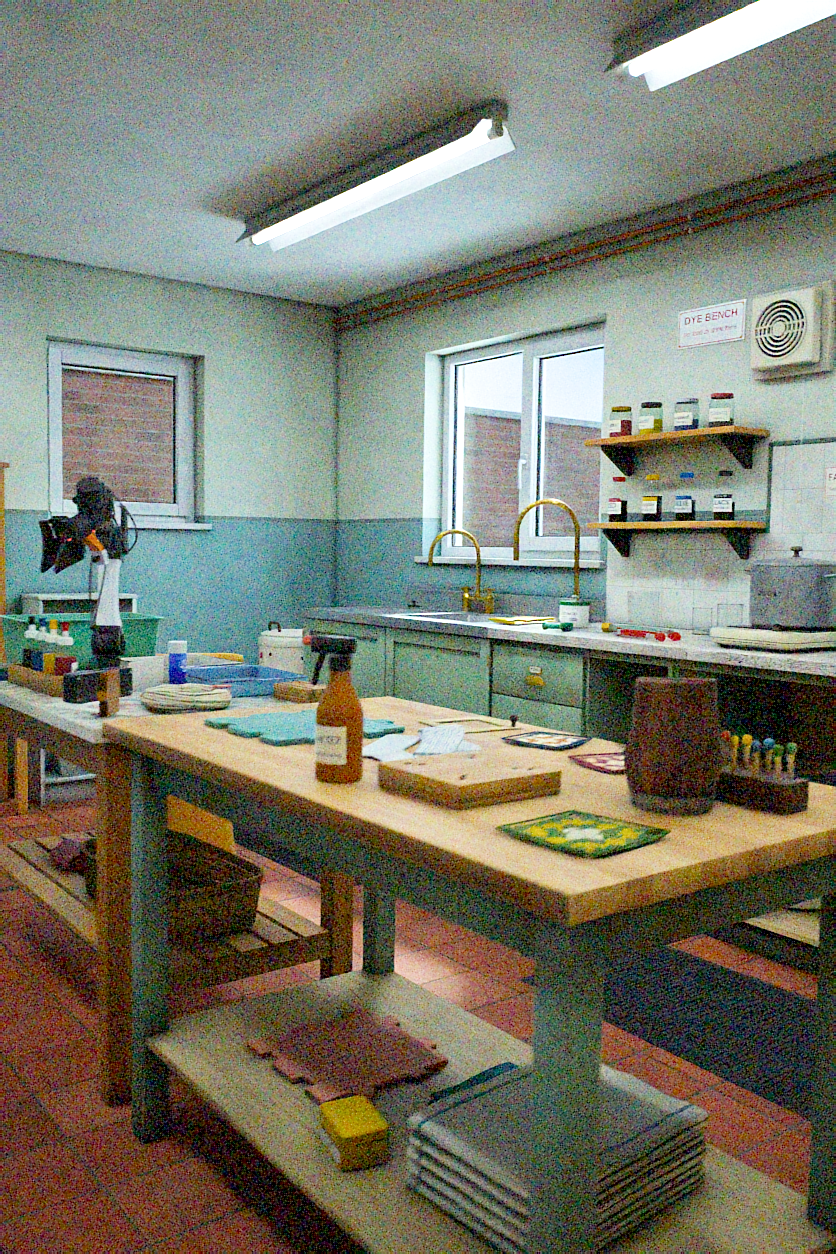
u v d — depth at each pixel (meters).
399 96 3.149
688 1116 1.642
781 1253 1.506
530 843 1.290
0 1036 2.612
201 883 2.900
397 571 5.575
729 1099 2.364
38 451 5.025
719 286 3.926
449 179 3.849
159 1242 1.853
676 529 4.103
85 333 5.119
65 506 5.211
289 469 5.826
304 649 5.125
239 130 3.424
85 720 2.264
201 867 2.903
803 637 3.154
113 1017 2.284
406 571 5.512
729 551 3.918
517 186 3.913
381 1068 1.999
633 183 3.863
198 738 1.960
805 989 2.965
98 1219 1.910
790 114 3.236
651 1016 2.766
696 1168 1.657
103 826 2.260
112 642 2.827
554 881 1.143
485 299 4.957
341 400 5.942
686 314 4.043
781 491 3.737
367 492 5.770
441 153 3.388
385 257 4.894
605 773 1.704
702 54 2.685
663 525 3.950
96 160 3.711
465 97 3.149
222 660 3.149
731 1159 1.738
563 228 4.414
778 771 1.461
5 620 3.217
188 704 2.365
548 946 1.193
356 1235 1.543
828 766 3.529
